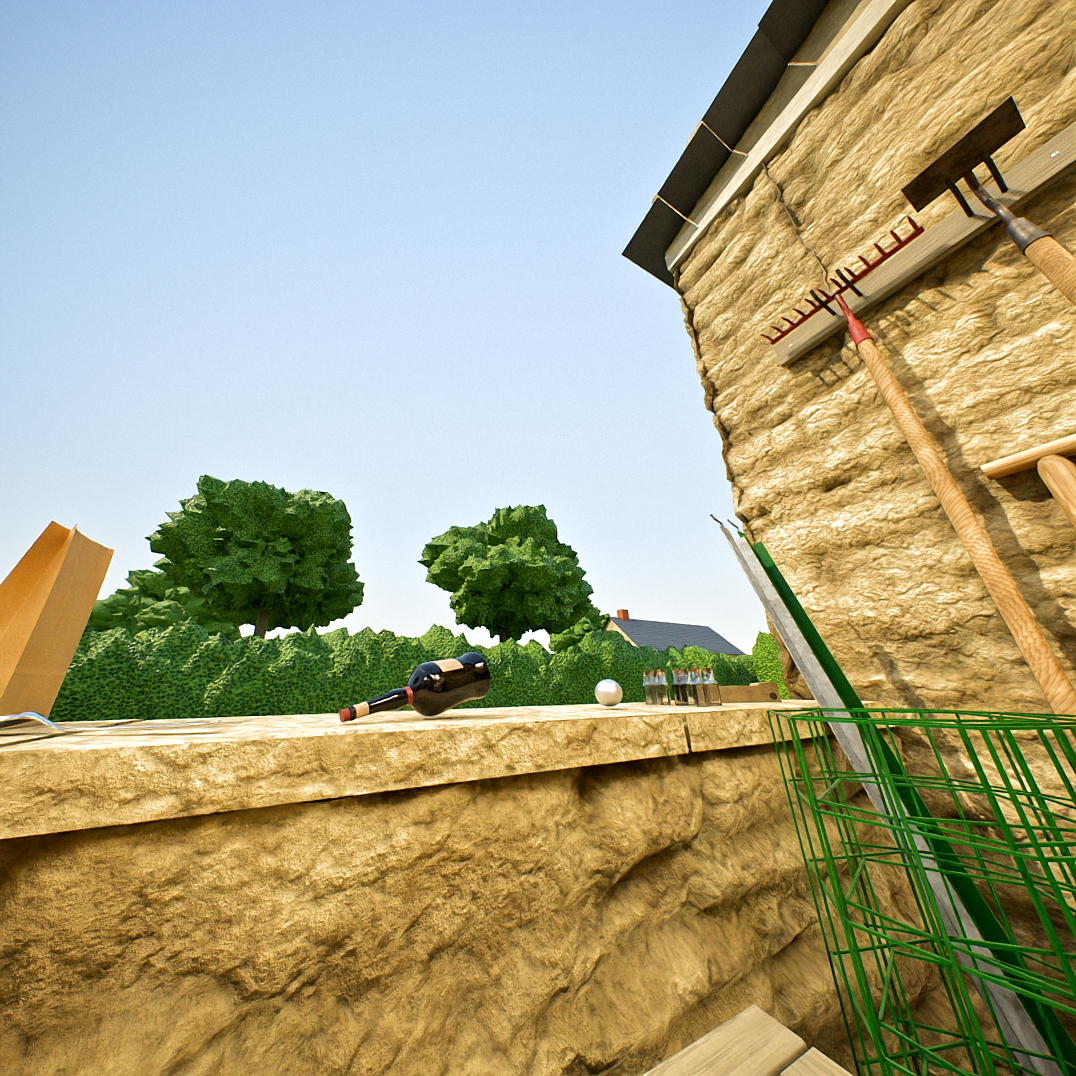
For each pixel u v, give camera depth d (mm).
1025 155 704
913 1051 333
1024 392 643
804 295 1016
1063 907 211
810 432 942
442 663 429
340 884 260
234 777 247
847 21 1063
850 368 899
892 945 363
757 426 1092
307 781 264
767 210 1208
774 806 482
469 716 451
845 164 995
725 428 1186
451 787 311
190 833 238
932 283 791
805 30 1173
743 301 1203
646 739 412
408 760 297
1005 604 562
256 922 236
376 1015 252
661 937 369
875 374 769
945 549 696
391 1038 249
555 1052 285
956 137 803
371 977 259
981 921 461
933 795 651
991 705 613
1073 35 685
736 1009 364
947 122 804
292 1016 239
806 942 444
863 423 852
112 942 215
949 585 677
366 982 258
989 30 787
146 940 221
